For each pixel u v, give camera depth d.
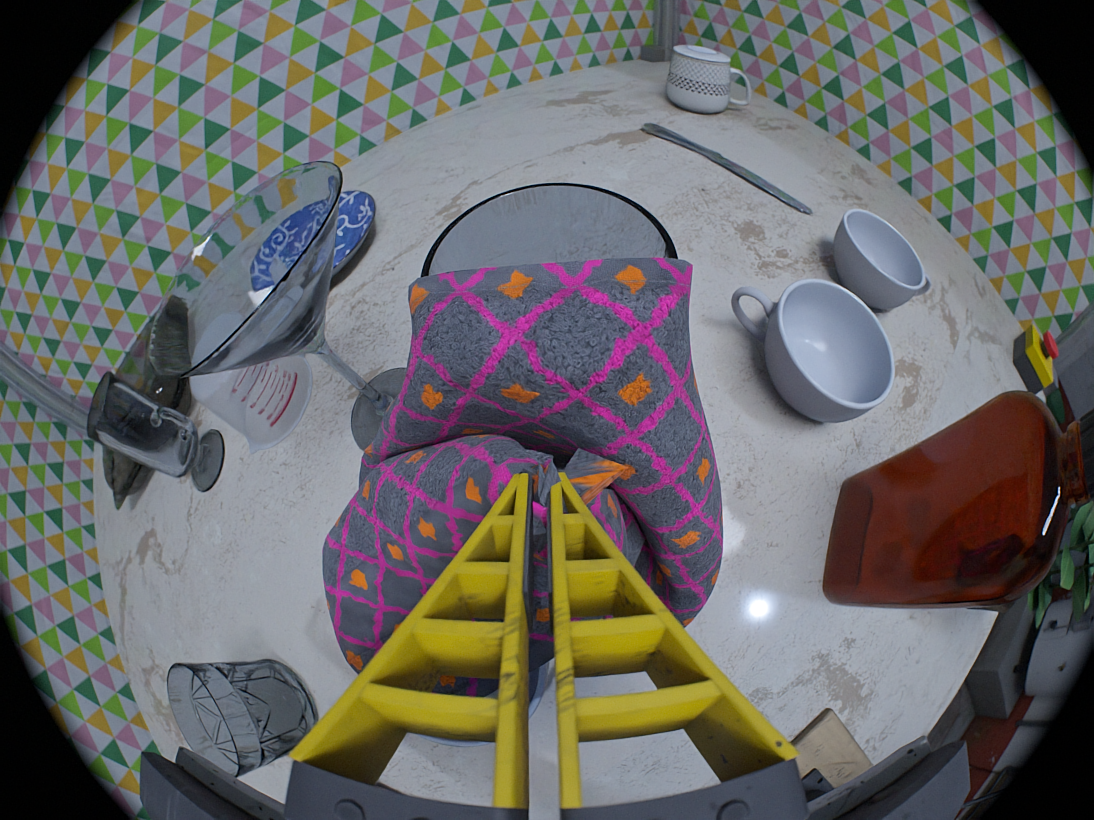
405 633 0.057
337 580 0.157
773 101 0.460
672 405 0.116
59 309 0.168
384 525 0.150
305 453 0.263
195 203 0.306
